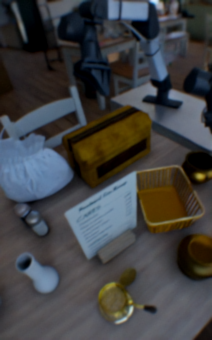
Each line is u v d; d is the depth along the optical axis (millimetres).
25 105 2988
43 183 570
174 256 447
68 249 494
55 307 400
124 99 1052
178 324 349
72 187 643
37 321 382
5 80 3484
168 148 720
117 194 364
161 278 417
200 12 4356
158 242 477
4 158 503
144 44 716
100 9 503
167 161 673
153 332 346
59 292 422
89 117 2451
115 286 362
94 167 571
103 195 341
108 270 445
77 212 326
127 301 310
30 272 354
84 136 574
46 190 590
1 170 519
